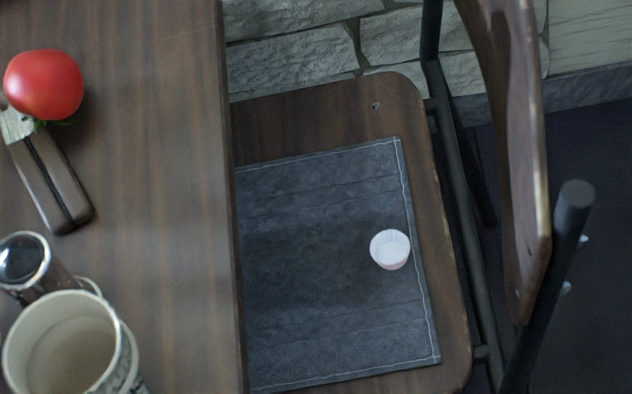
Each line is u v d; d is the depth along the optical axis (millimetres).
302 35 1509
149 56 943
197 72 925
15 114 928
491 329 1096
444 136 1216
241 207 1197
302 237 1165
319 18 1484
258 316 1129
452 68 1601
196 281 827
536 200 743
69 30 975
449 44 1560
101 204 877
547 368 1523
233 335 799
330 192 1186
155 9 969
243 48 1517
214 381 784
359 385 1077
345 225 1162
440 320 1095
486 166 1698
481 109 1699
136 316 821
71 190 873
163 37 951
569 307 1560
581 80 1658
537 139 756
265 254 1163
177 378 791
